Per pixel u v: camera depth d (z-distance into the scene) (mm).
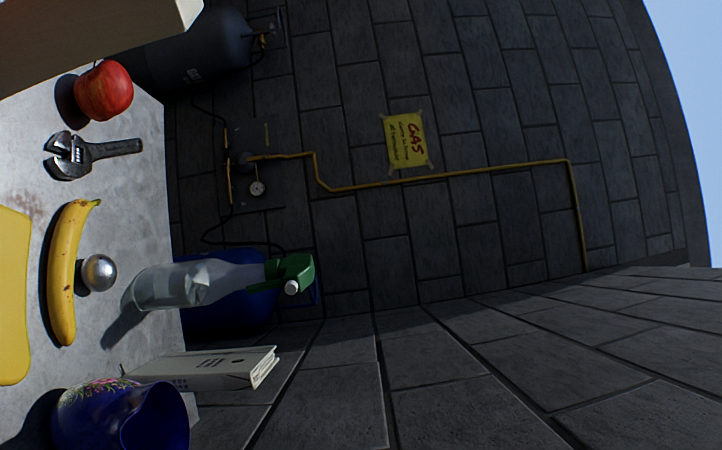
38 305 283
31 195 292
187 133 1633
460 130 1572
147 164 535
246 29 1396
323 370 794
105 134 428
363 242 1557
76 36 224
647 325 616
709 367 361
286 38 1524
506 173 1548
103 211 412
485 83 1582
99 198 407
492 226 1533
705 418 264
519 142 1553
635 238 1490
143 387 276
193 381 382
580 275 1448
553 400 442
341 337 1118
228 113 1630
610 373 467
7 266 212
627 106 1538
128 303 438
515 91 1573
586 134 1539
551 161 1520
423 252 1539
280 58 1639
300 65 1630
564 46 1579
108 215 422
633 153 1520
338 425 501
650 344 519
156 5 221
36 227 295
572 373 511
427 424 463
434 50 1606
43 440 245
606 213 1508
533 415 417
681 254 1468
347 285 1545
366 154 1582
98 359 356
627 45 1563
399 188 1565
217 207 1598
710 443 224
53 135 328
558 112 1554
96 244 391
